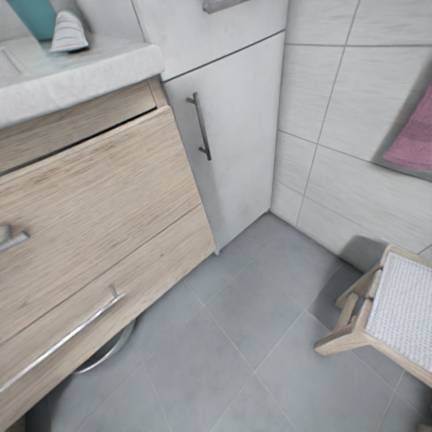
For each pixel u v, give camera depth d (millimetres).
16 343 371
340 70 499
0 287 302
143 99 308
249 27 457
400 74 430
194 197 475
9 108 209
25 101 213
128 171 332
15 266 299
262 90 584
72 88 229
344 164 630
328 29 474
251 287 880
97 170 300
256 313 811
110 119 293
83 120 273
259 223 1094
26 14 379
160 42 360
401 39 405
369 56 448
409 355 353
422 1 368
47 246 312
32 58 292
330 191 732
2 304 318
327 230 866
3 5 445
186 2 357
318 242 964
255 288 875
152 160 351
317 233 930
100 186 315
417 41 393
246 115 595
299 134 690
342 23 452
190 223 517
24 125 242
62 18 312
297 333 749
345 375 663
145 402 689
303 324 764
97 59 244
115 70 245
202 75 441
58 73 220
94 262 384
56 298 372
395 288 422
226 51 449
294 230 1035
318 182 750
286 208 1000
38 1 376
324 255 927
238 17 429
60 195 285
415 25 385
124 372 750
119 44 292
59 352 454
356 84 491
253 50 494
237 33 445
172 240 506
